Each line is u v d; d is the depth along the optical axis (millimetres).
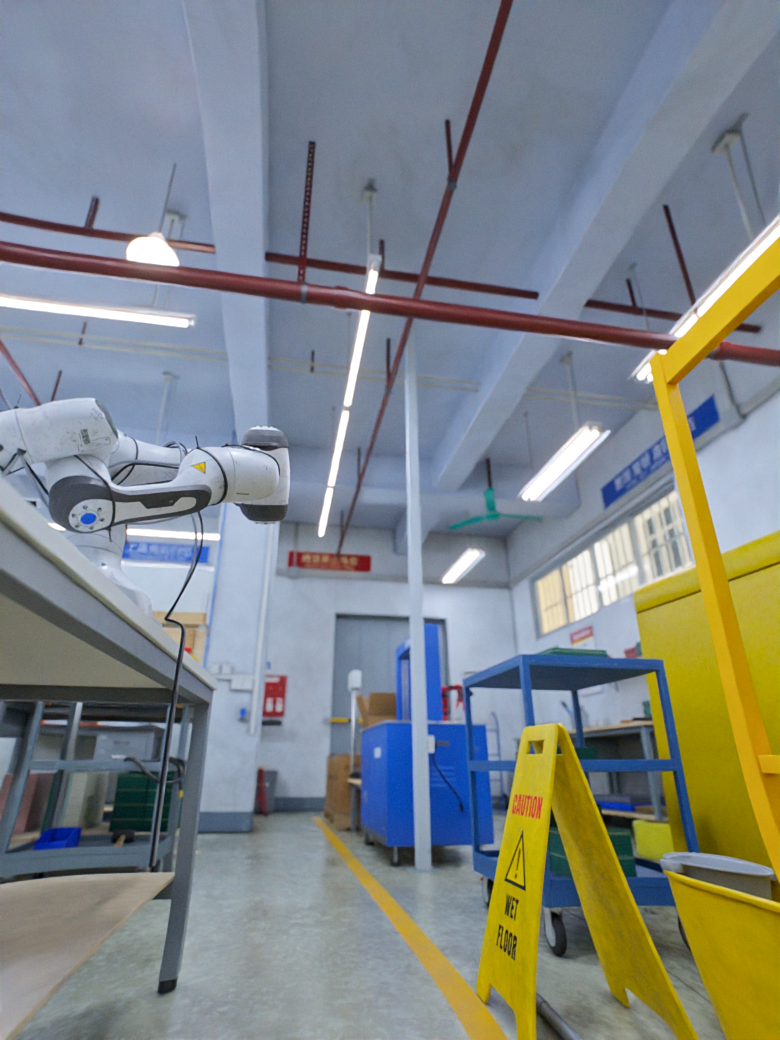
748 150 3201
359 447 6072
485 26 2656
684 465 1311
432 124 3018
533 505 6379
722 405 4354
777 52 2885
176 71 2820
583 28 2689
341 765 4914
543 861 1249
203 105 2574
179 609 5568
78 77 2887
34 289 4078
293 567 7632
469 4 2597
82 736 4983
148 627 973
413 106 2936
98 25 2726
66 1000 1448
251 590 5231
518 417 5564
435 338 4538
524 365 4242
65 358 4779
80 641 1040
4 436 826
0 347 3895
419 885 2544
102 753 4498
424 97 2897
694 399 4673
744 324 3998
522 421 5628
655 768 1838
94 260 2490
